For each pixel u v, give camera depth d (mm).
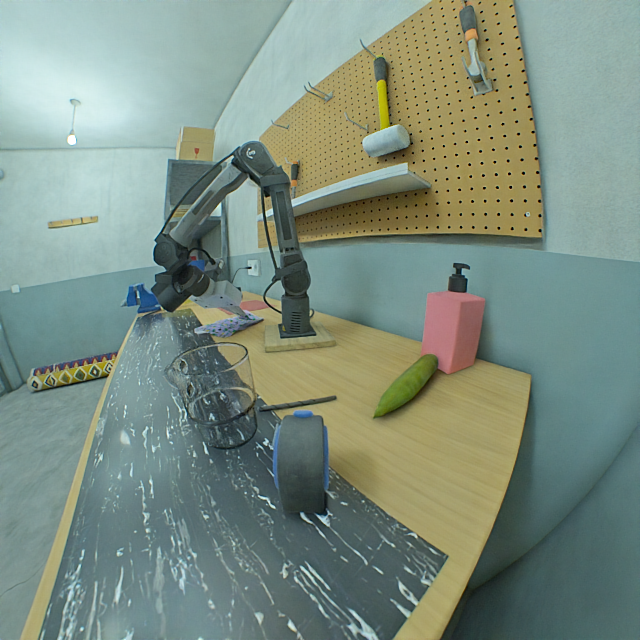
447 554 86
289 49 642
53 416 993
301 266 447
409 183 384
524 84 180
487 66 207
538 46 146
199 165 1284
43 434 810
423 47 272
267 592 72
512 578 237
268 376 352
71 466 694
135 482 130
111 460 144
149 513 107
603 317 193
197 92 1146
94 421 189
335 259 696
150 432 198
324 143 597
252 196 1119
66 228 1406
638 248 140
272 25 672
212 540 100
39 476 557
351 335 538
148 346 450
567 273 235
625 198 139
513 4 137
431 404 264
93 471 124
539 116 195
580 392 226
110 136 1298
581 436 217
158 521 103
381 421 242
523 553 264
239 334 551
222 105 1399
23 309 1214
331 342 470
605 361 192
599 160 152
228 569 82
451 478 150
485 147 277
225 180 390
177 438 198
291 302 476
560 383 257
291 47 628
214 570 80
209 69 935
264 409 261
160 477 144
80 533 72
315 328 549
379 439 214
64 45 413
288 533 114
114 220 1757
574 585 109
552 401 268
